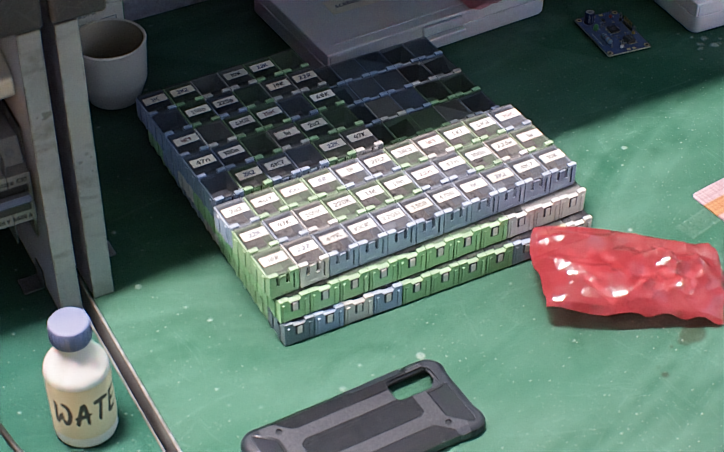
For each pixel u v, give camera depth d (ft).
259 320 3.643
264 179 3.764
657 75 4.488
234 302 3.691
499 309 3.687
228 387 3.468
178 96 4.077
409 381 3.493
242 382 3.481
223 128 3.922
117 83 4.208
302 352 3.561
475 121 3.969
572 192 3.837
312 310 3.564
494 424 3.392
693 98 4.399
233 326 3.625
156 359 3.533
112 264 3.791
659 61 4.547
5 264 3.830
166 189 4.028
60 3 3.116
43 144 3.329
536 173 3.830
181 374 3.497
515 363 3.543
